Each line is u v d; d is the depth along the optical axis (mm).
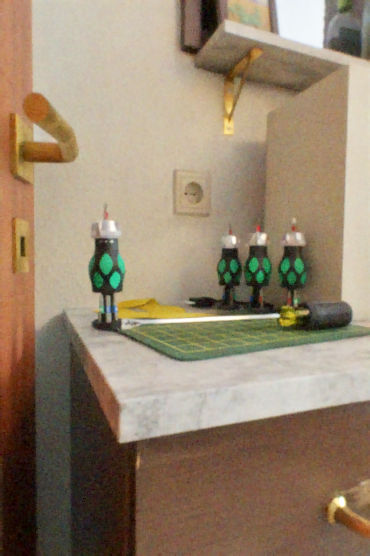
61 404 674
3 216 321
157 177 720
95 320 471
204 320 394
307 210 606
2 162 318
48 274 654
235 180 785
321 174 576
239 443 273
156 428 235
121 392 240
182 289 752
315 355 343
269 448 283
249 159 795
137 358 324
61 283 663
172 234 737
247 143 791
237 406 257
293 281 576
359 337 430
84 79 659
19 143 341
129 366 299
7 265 331
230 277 644
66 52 646
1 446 320
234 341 385
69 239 664
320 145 577
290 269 573
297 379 276
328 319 452
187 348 351
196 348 352
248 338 401
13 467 351
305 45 677
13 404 350
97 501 380
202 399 247
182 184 730
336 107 547
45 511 673
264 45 654
